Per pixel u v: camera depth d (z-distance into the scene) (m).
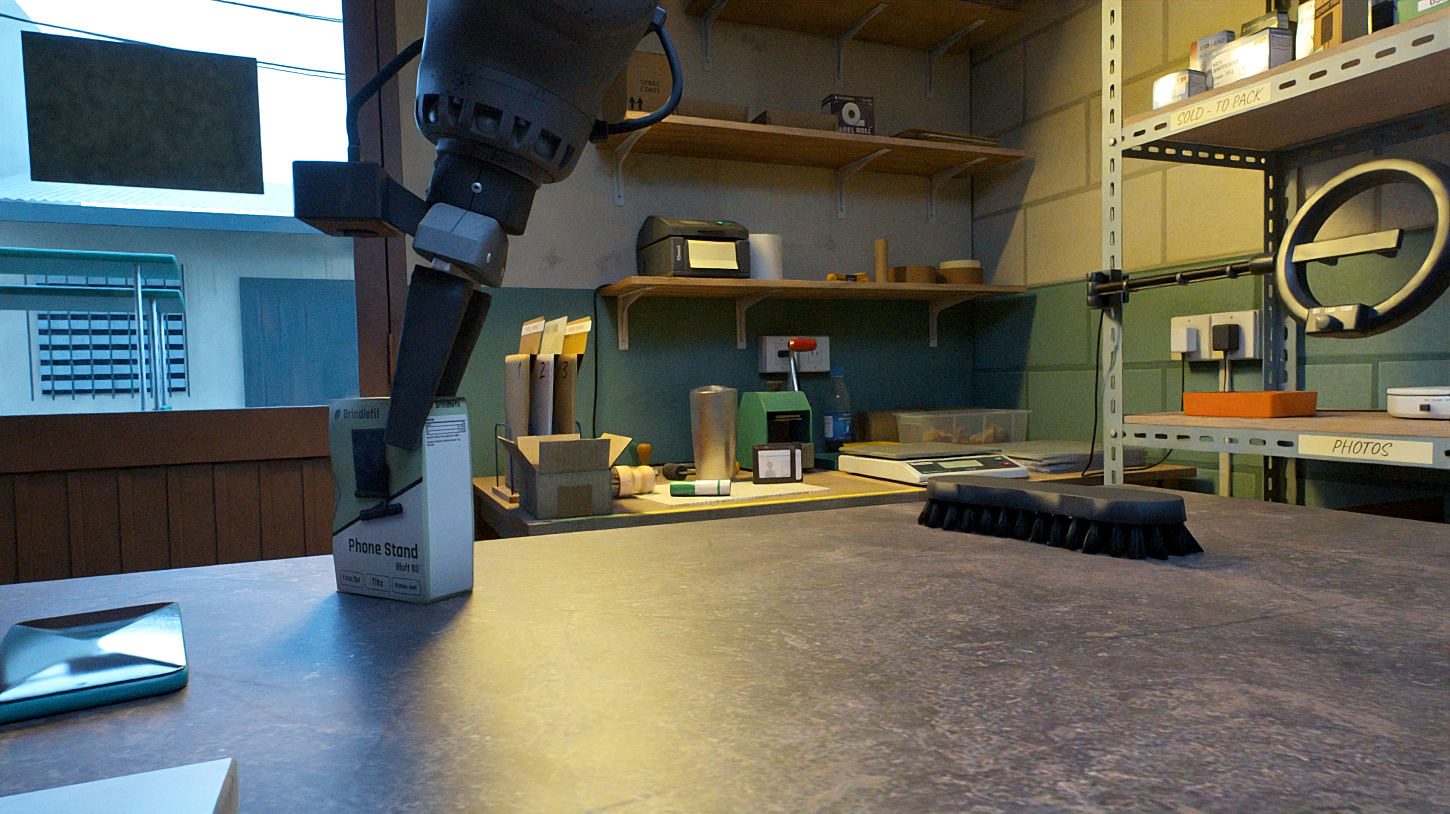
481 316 0.568
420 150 1.802
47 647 0.414
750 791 0.270
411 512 0.512
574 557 0.637
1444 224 0.898
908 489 1.488
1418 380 1.394
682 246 1.777
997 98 2.244
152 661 0.387
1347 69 1.073
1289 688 0.347
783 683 0.364
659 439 2.022
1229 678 0.359
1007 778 0.275
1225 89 1.221
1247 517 0.741
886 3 1.985
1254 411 1.254
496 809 0.263
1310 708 0.327
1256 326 1.594
